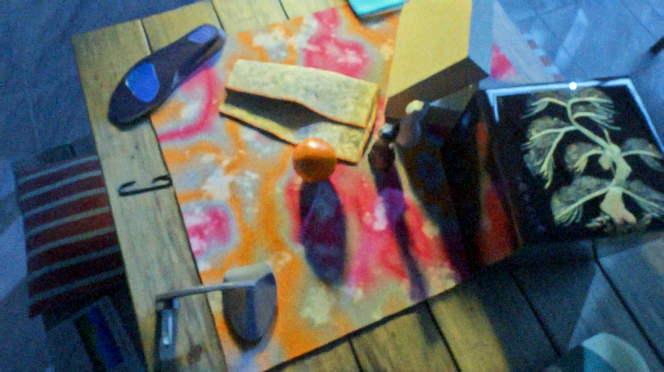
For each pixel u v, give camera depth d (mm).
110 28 843
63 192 960
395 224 707
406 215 711
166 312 616
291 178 731
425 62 681
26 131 1594
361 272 673
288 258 676
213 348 623
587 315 668
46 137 1588
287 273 667
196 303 646
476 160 608
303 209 710
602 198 520
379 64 836
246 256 674
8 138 1579
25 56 1725
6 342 1309
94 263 911
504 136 548
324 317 643
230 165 735
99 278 908
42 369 1285
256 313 629
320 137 760
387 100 742
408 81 699
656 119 1755
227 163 736
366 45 853
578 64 1849
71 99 1657
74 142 1092
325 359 624
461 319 656
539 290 679
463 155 653
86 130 1608
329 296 656
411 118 690
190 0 1884
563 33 1915
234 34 852
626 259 707
